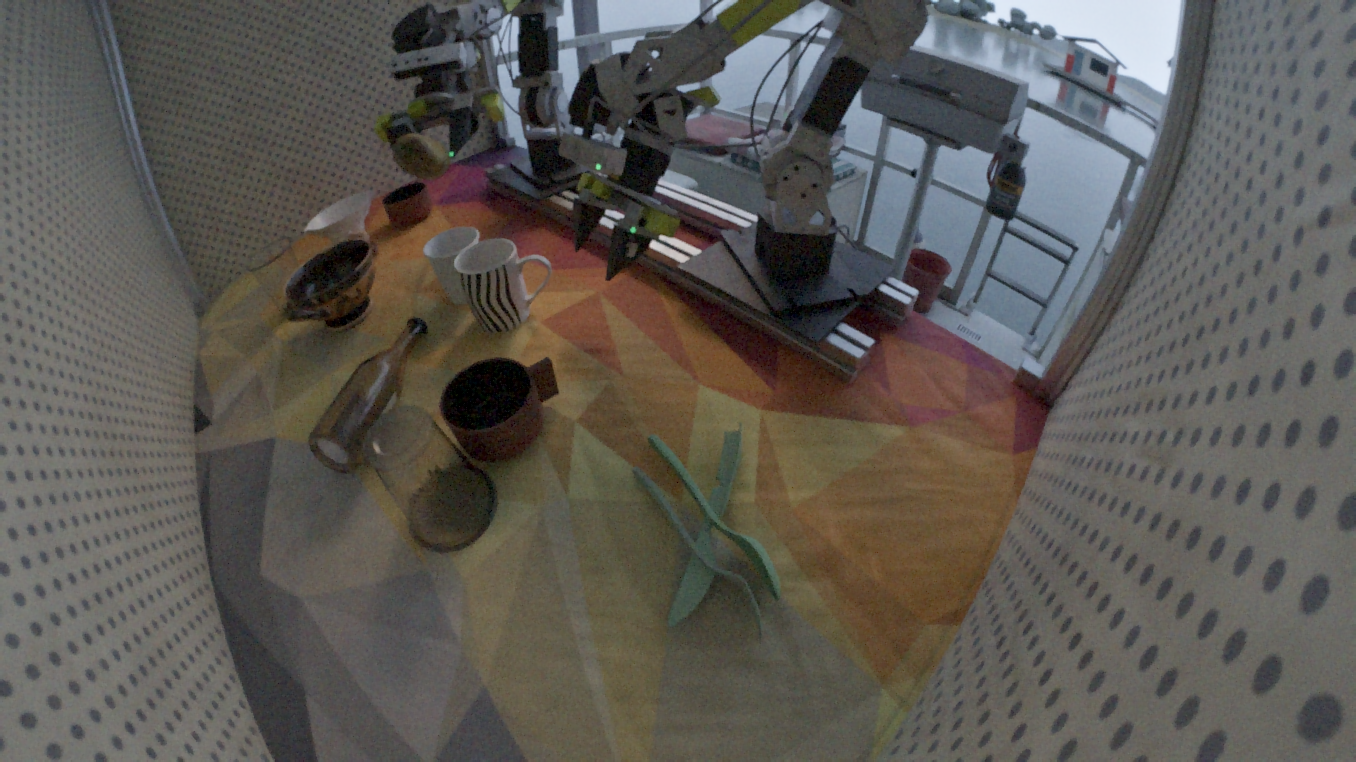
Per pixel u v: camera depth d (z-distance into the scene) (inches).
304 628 12.11
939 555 14.36
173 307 20.63
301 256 30.05
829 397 19.34
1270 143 2.68
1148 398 7.76
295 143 27.64
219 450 17.13
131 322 13.27
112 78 8.92
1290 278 2.42
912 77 41.63
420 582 13.87
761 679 12.05
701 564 14.07
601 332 22.27
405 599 13.40
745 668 12.30
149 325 15.75
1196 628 2.65
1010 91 35.48
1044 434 17.14
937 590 13.51
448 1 30.08
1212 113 5.68
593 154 16.06
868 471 16.83
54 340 5.43
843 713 11.17
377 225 32.11
